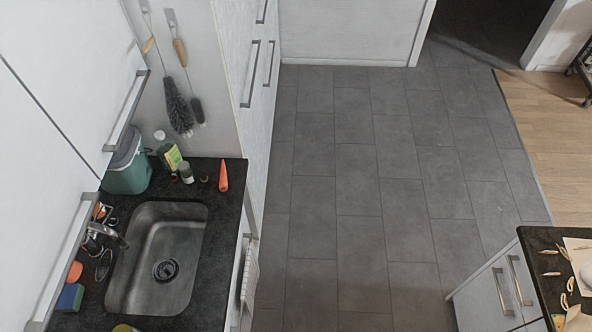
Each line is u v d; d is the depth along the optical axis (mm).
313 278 2108
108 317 1134
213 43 1041
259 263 2162
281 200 2412
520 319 1309
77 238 736
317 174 2530
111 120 913
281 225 2306
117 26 923
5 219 592
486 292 1569
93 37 822
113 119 922
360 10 2777
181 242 1500
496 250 2197
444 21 3585
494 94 2982
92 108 829
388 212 2355
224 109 1264
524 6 3747
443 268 2136
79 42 772
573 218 2317
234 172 1454
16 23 600
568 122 2800
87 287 1189
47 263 695
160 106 1265
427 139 2707
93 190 844
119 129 954
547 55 3021
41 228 677
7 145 592
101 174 876
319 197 2423
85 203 814
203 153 1481
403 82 3069
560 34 2852
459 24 3556
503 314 1355
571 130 2752
